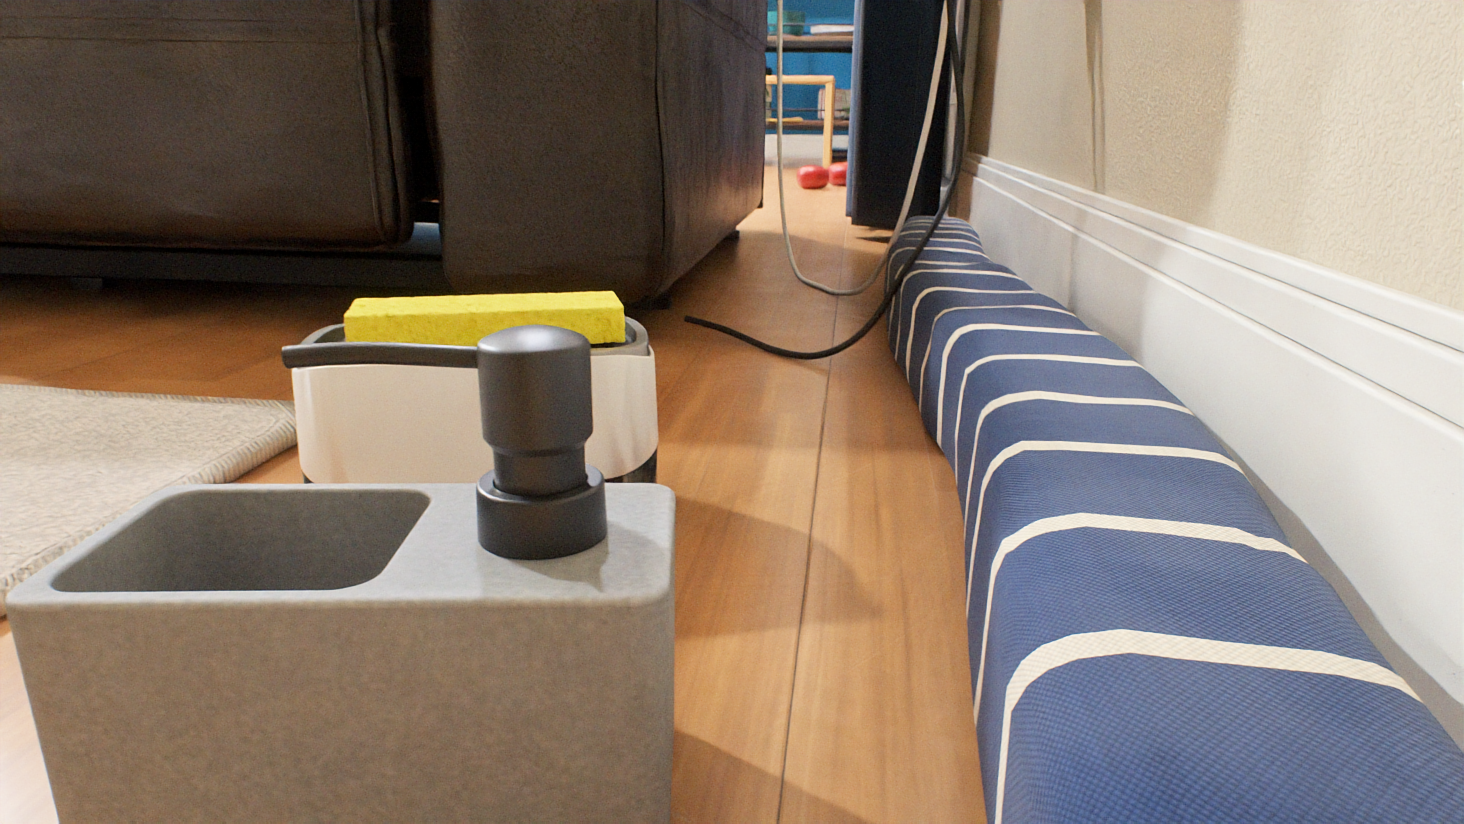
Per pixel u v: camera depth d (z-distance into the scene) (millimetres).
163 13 766
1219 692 204
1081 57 795
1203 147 505
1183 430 377
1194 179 516
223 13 760
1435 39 308
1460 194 291
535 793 242
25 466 522
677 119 817
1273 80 425
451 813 243
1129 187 637
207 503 290
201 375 730
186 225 824
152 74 775
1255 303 404
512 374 234
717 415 648
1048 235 816
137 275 1052
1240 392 405
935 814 280
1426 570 273
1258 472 384
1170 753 186
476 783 241
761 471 547
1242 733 192
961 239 956
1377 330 312
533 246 803
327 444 411
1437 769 184
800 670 352
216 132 781
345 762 238
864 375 751
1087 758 190
